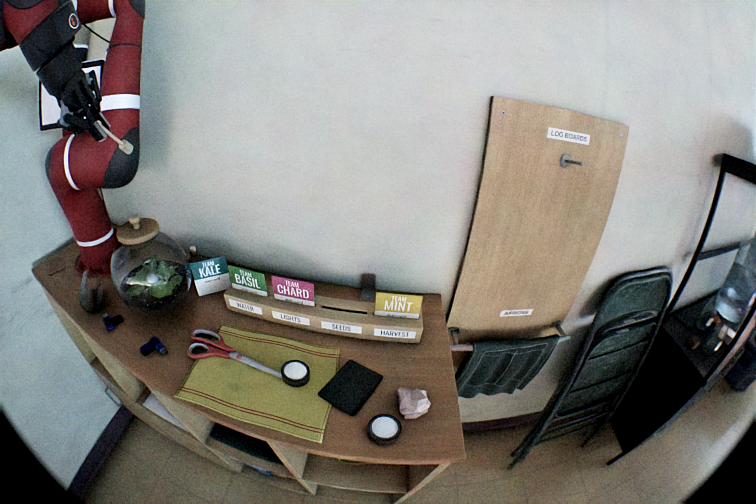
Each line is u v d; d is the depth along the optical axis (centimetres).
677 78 43.5
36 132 35.9
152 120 57.2
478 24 47.5
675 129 47.4
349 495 49.2
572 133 49.7
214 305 49.5
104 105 37.3
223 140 57.2
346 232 60.8
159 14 49.5
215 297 52.0
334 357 42.7
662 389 41.5
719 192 43.4
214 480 44.0
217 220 63.0
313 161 57.1
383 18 48.6
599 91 48.2
